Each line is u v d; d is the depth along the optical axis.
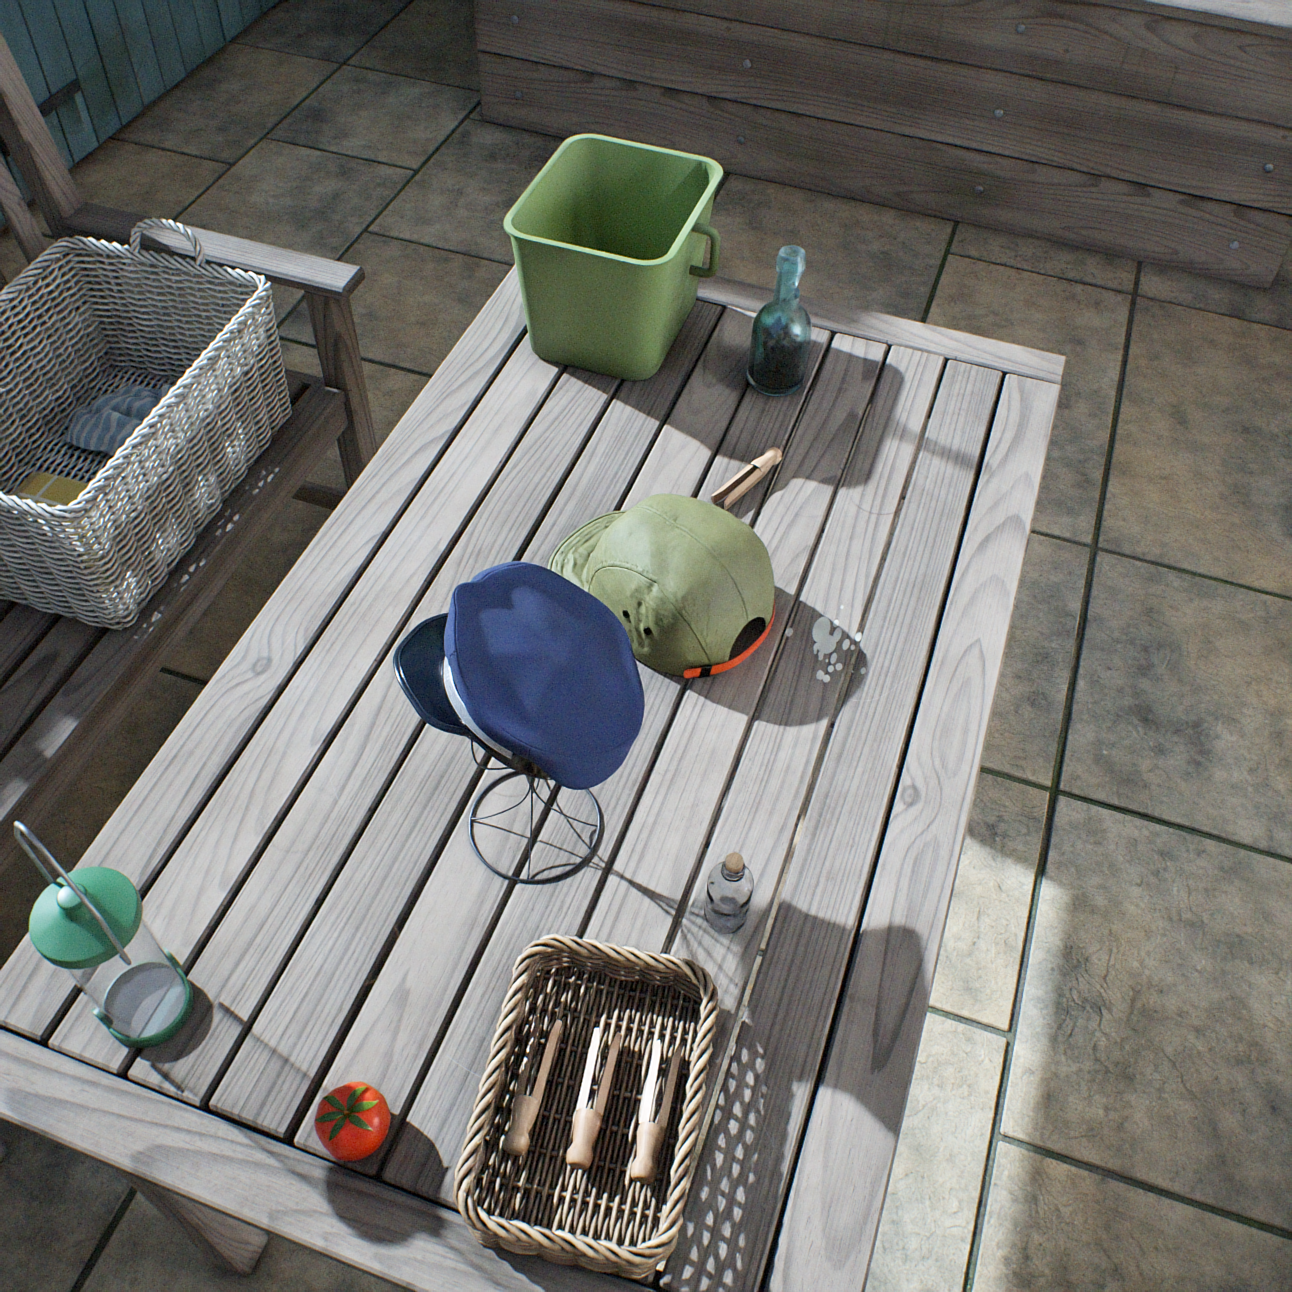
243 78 3.510
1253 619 2.318
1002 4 2.719
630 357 1.531
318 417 1.940
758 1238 0.934
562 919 1.097
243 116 3.376
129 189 3.132
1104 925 1.910
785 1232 0.938
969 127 2.947
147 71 3.296
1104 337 2.856
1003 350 1.630
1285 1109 1.735
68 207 1.912
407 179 3.198
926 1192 1.654
